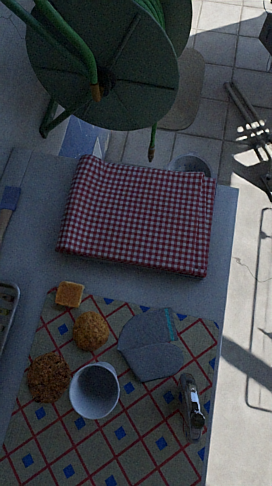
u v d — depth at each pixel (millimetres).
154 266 524
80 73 586
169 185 572
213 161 1604
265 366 1296
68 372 500
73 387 428
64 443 475
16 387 502
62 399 494
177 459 466
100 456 469
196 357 511
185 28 621
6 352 519
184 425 414
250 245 1461
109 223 549
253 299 1382
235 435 1219
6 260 569
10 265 566
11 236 584
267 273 1418
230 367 1296
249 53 1830
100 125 738
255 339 1329
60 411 488
